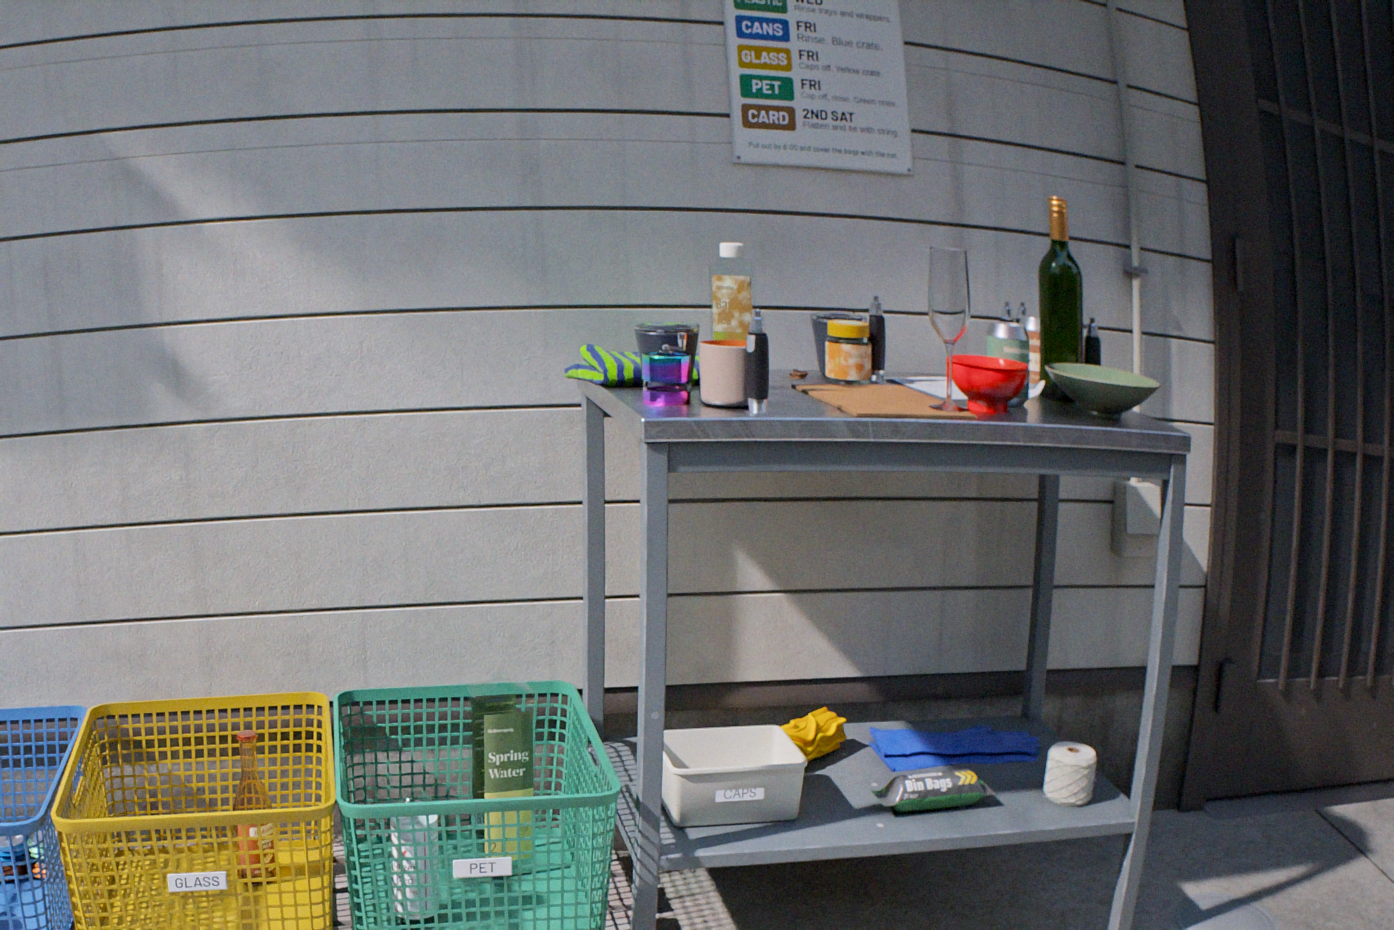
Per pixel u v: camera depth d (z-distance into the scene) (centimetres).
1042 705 234.0
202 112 206.7
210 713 240.9
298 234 213.6
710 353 180.0
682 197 210.9
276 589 233.2
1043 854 236.8
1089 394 178.0
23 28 201.2
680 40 201.8
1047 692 238.8
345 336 219.2
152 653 236.9
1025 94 201.8
